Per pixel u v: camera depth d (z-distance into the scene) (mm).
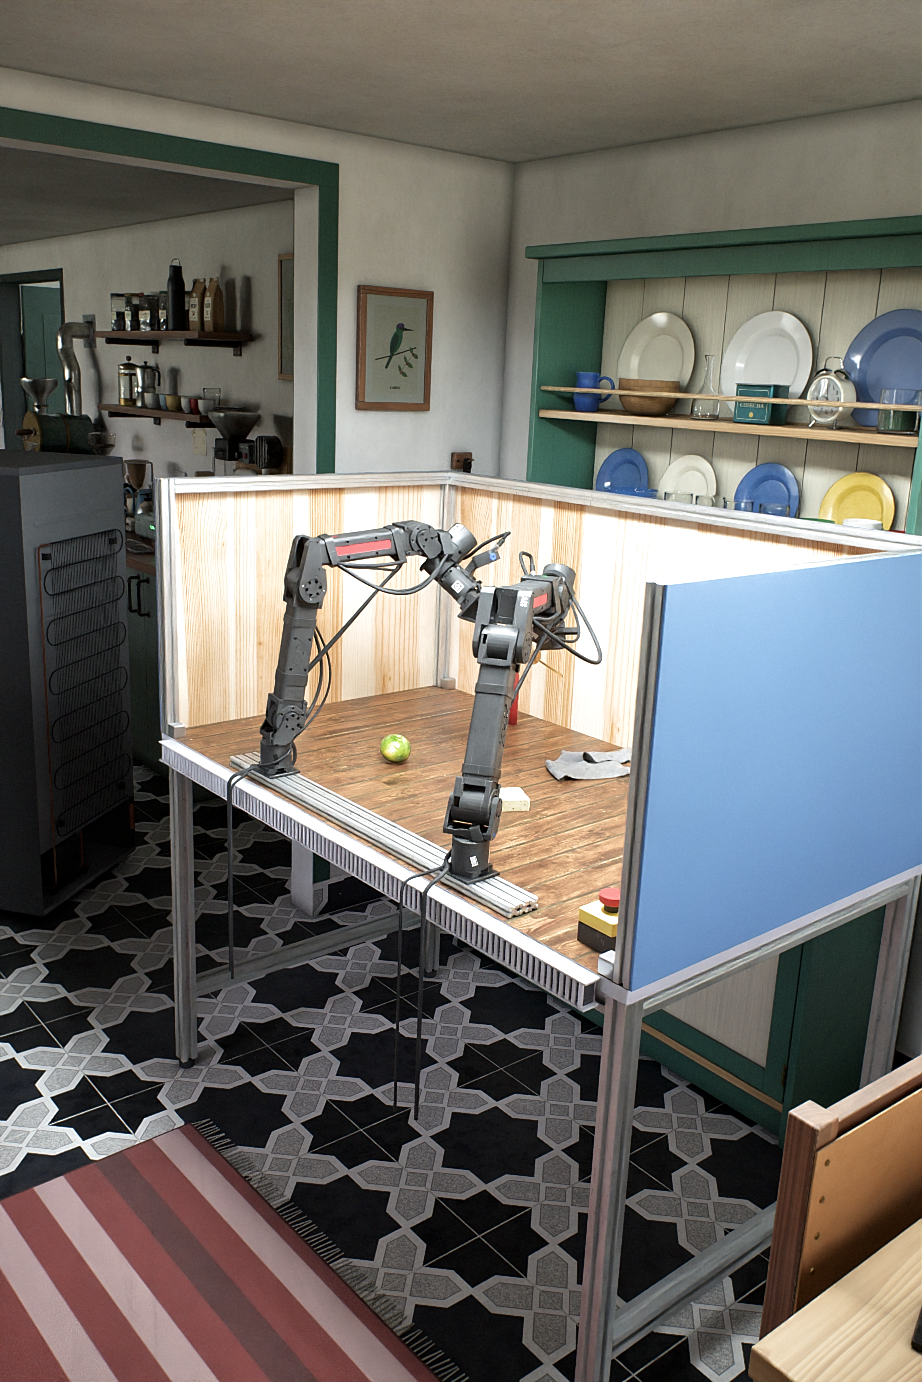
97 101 2669
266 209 4512
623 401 2946
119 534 3640
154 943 3397
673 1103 2747
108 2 2037
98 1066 2795
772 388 2635
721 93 2493
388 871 1939
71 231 5819
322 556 2230
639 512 2464
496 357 3555
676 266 2715
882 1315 1142
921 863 2054
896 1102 1307
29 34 2263
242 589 2656
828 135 2646
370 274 3216
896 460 2607
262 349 4671
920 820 2014
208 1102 2677
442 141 3143
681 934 1629
